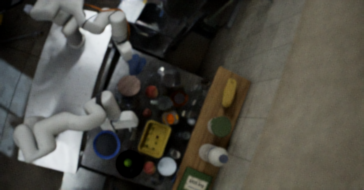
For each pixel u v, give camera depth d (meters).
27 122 0.978
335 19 0.898
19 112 1.905
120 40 1.031
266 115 1.142
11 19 1.675
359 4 0.782
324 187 0.723
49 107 1.355
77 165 1.517
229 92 1.305
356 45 0.759
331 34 0.899
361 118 0.672
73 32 1.123
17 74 1.836
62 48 1.333
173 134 1.723
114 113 1.115
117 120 1.170
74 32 1.132
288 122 0.986
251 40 1.605
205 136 1.326
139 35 2.079
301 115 0.929
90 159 1.518
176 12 1.414
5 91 1.799
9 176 1.912
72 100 1.417
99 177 2.238
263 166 1.036
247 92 1.392
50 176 2.118
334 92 0.804
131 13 1.602
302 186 0.807
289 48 1.148
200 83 1.751
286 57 1.147
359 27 0.762
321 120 0.825
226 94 1.299
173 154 1.737
